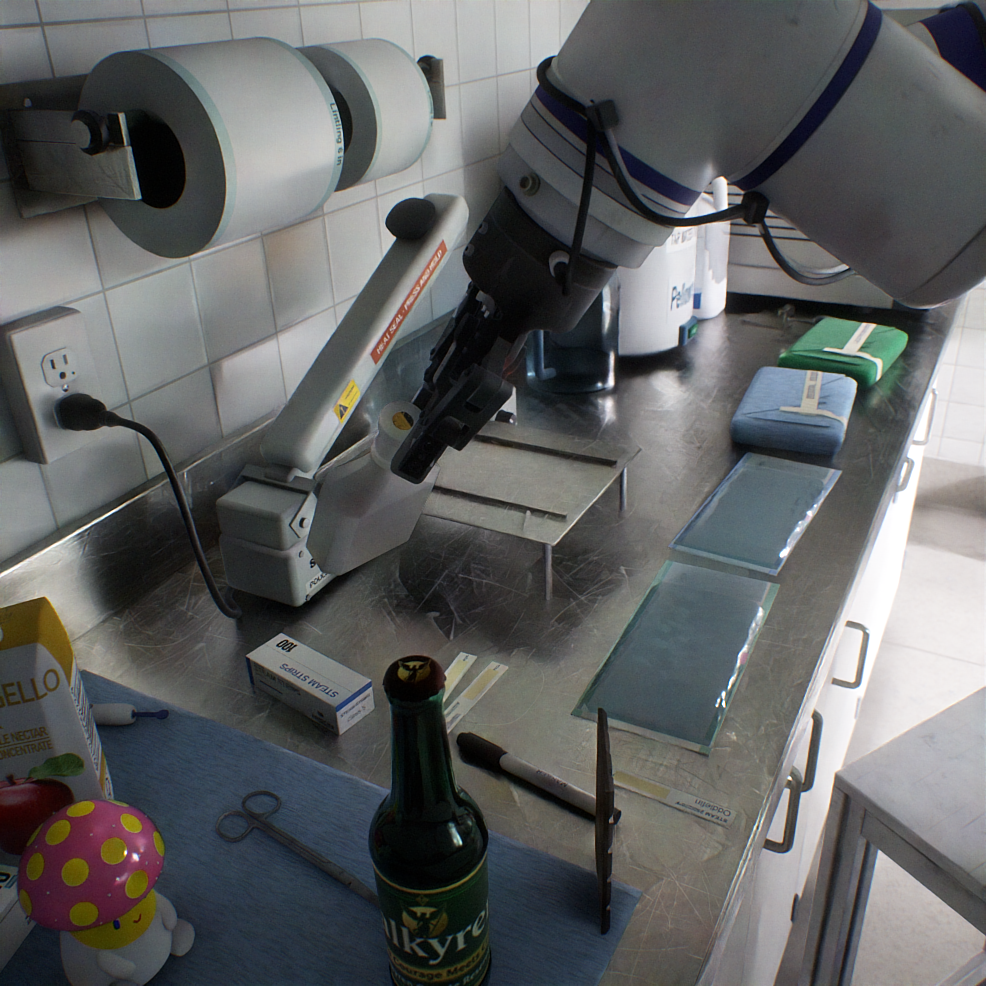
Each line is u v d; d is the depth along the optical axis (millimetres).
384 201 1218
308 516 892
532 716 775
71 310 818
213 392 1018
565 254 489
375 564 986
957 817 912
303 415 918
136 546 933
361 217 1182
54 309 821
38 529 859
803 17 426
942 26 557
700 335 1559
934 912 1635
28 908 525
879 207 457
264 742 760
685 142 453
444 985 534
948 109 442
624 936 595
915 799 934
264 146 764
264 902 627
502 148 1453
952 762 975
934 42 553
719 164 473
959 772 963
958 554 2608
